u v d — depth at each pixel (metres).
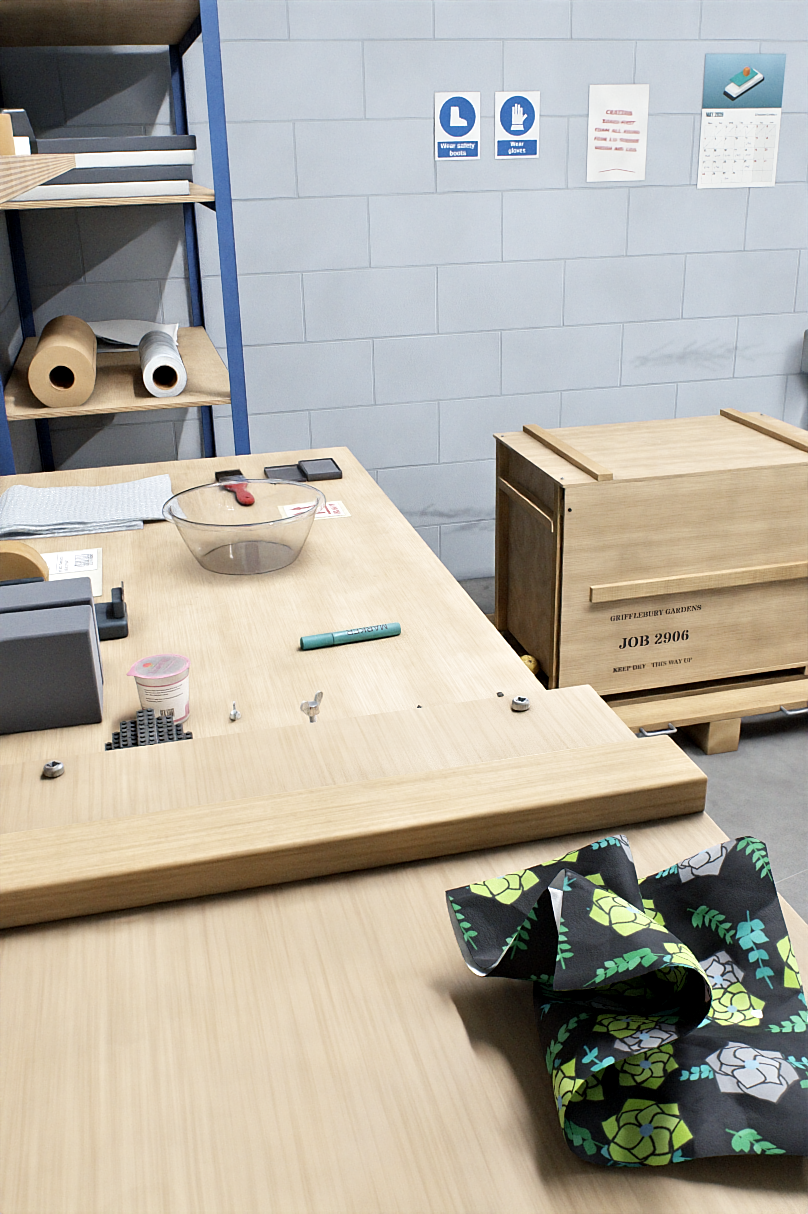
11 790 0.508
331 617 1.584
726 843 0.407
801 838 2.566
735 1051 0.339
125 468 2.349
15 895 0.412
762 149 3.804
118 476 2.293
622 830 0.468
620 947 0.328
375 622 1.564
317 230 3.547
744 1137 0.310
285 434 3.762
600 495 2.712
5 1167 0.318
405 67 3.434
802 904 2.345
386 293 3.673
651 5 3.544
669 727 2.856
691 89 3.673
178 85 3.263
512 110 3.556
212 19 2.209
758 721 3.085
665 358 4.002
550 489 2.850
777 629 2.989
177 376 2.520
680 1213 0.300
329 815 0.452
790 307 4.049
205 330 3.455
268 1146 0.323
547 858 0.451
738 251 3.921
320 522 1.982
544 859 0.451
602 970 0.322
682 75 3.649
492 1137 0.325
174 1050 0.359
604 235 3.782
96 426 3.600
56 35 2.863
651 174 3.745
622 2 3.519
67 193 2.312
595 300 3.858
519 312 3.808
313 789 0.470
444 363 3.808
